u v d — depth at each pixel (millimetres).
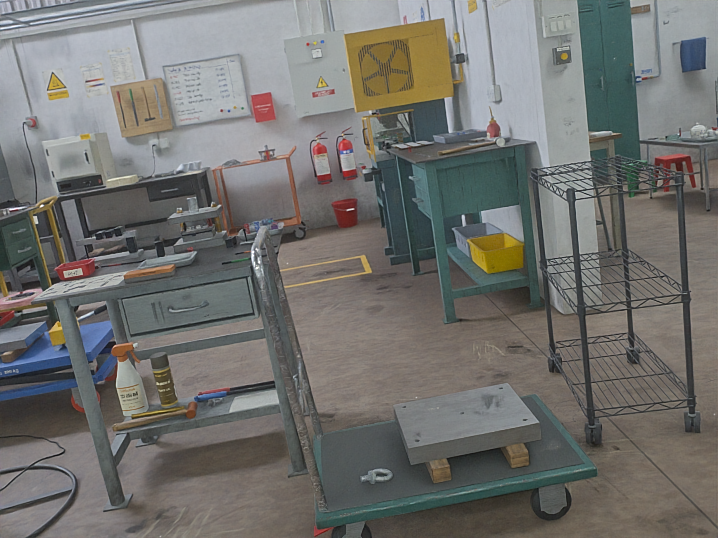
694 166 6975
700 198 5452
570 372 2718
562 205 3247
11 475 2634
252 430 2676
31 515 2313
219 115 6742
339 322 3840
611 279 3794
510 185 3456
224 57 6628
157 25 6531
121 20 6497
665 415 2275
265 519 2065
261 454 2471
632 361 2723
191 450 2593
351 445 2072
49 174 6753
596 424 2159
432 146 4065
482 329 3356
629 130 6643
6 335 3226
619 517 1805
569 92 3134
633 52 6482
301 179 6952
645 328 3031
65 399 3353
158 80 6602
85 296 2117
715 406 2278
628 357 2680
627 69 6513
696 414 2121
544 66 3100
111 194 6841
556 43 3082
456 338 3294
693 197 5532
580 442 2198
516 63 3414
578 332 3114
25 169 6726
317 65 6541
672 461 2013
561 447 1868
